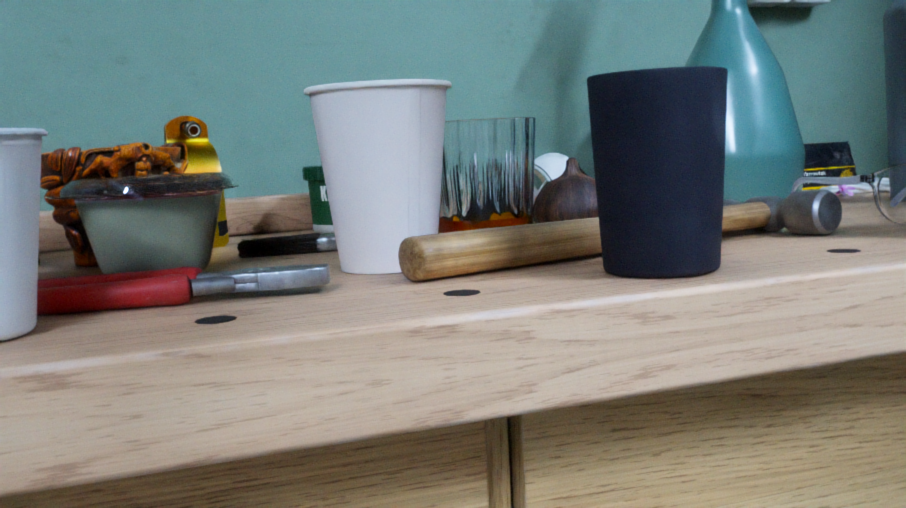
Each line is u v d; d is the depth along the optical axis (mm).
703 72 444
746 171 839
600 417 484
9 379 333
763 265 488
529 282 472
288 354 368
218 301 463
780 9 1146
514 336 401
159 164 648
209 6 914
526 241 518
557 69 1050
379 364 381
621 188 460
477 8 1010
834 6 1173
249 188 945
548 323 406
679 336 430
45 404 338
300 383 370
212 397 359
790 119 856
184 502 414
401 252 500
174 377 353
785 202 616
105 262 541
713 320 436
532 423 471
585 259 551
